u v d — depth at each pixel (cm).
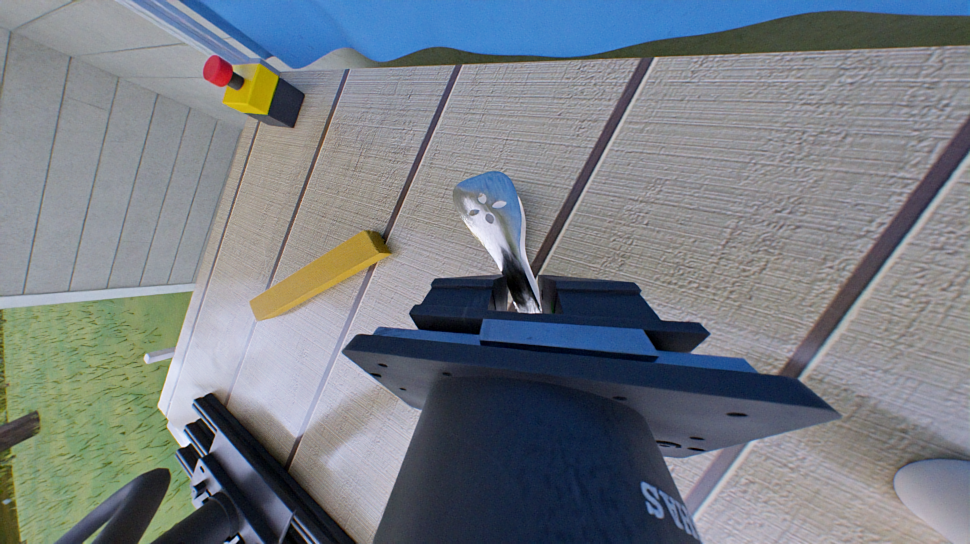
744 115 14.6
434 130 23.2
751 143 14.4
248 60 32.0
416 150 24.0
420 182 23.6
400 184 24.6
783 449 13.4
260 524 26.3
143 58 73.2
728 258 14.6
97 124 107.6
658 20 15.3
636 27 15.8
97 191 116.1
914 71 12.2
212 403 35.3
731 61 15.0
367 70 27.1
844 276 12.8
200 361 38.7
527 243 19.3
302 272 27.1
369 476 24.5
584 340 5.0
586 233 17.7
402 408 23.3
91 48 78.3
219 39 29.1
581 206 17.9
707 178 15.2
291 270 30.8
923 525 11.5
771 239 13.9
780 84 14.1
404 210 24.2
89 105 103.9
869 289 12.5
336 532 25.2
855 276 12.7
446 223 22.3
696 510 14.7
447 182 22.4
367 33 22.8
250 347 33.5
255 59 31.3
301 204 30.6
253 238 34.4
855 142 12.8
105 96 106.0
